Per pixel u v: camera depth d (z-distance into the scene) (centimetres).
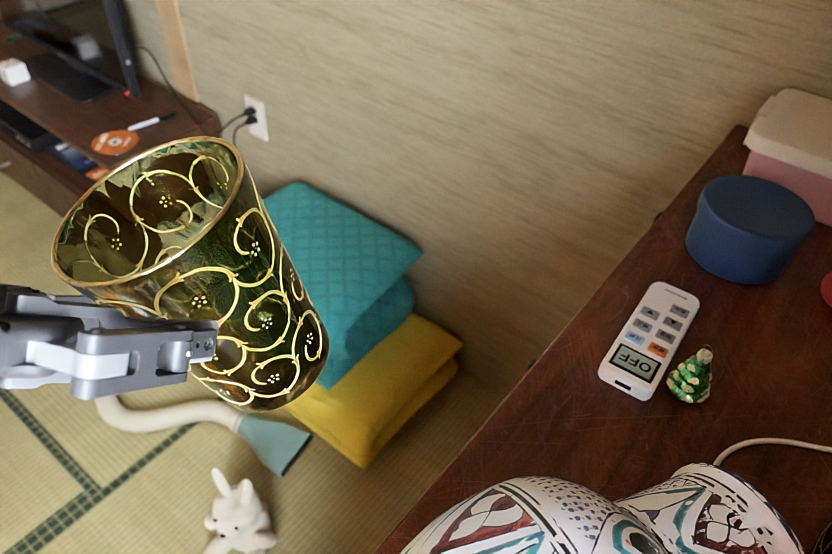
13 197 227.9
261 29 156.0
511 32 112.3
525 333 153.9
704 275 70.4
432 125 136.6
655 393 58.5
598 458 53.4
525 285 144.8
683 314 63.2
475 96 125.0
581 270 131.7
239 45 165.2
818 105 81.6
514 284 147.0
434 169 143.5
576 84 109.7
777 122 78.0
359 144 155.7
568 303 139.2
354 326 145.1
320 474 154.0
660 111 102.7
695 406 57.6
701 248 70.4
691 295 65.5
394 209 160.6
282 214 156.4
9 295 26.0
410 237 162.6
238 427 157.2
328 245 148.6
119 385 25.0
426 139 140.0
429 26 123.0
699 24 92.0
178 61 187.5
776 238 64.5
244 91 175.1
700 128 100.0
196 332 31.6
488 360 169.6
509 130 124.2
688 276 70.2
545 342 151.0
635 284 69.0
